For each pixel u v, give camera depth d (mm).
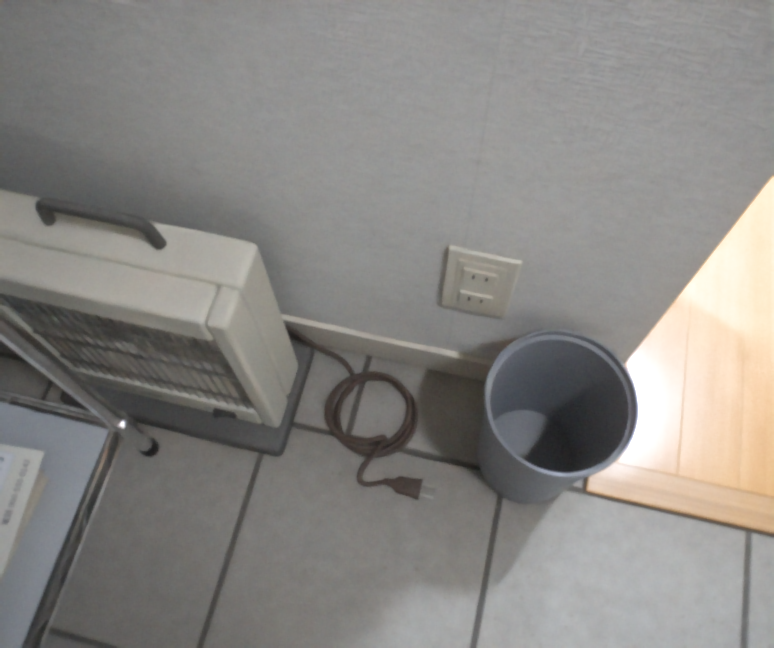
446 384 933
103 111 605
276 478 881
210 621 812
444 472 883
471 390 929
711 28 394
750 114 441
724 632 803
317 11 451
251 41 489
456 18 430
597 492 868
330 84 509
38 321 777
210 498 871
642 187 528
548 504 866
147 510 865
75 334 812
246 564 838
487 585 827
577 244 615
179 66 530
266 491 874
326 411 905
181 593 824
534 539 849
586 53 430
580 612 814
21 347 578
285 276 811
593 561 837
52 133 655
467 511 863
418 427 908
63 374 645
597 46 424
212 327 612
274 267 797
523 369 792
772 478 877
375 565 837
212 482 879
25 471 737
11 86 603
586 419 823
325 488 876
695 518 859
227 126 583
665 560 837
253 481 881
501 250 653
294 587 827
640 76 436
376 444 886
